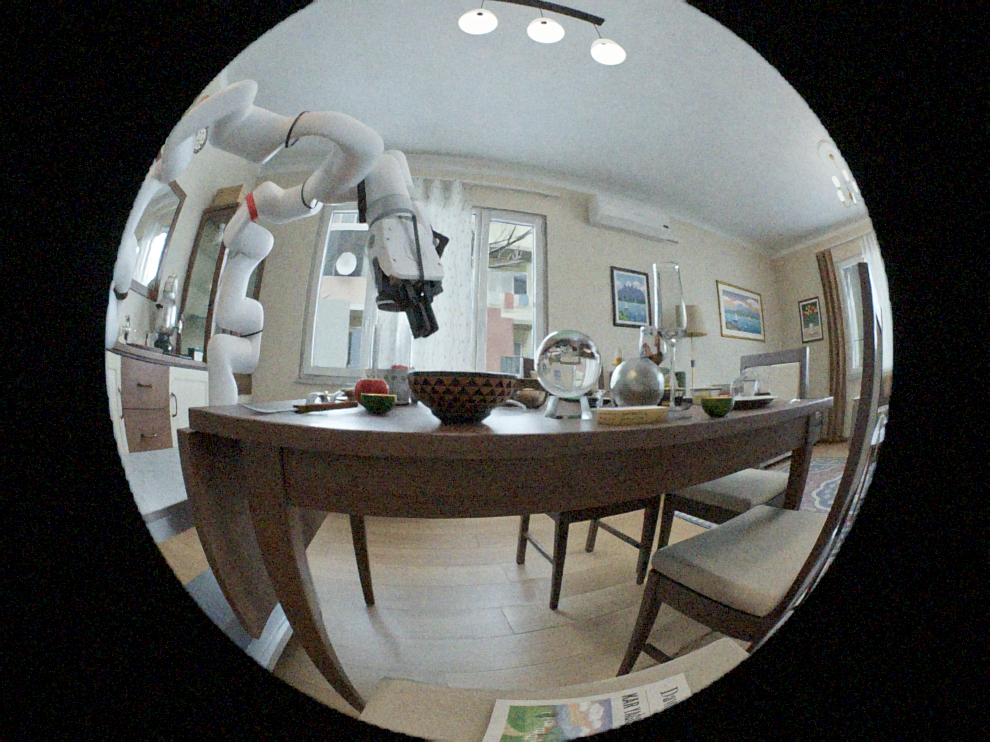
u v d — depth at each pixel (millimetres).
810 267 3167
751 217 3150
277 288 2468
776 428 542
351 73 1582
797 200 2380
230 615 315
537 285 2992
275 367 2412
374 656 628
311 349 2511
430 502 384
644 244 3313
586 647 735
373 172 480
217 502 313
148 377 841
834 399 2612
